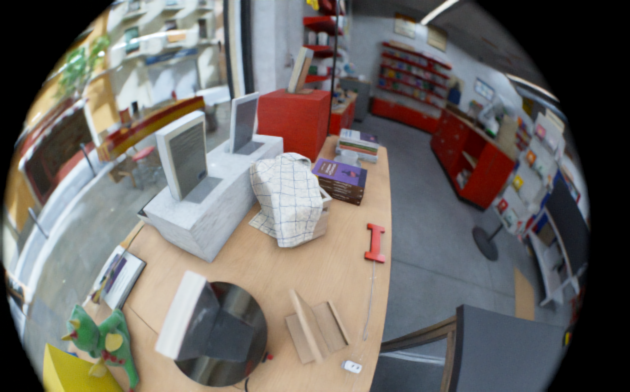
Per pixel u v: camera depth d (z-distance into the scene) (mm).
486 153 1151
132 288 436
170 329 181
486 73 1394
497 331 199
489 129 1038
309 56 600
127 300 408
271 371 342
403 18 1535
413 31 1736
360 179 643
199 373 286
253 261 523
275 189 461
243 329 358
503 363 144
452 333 265
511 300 871
